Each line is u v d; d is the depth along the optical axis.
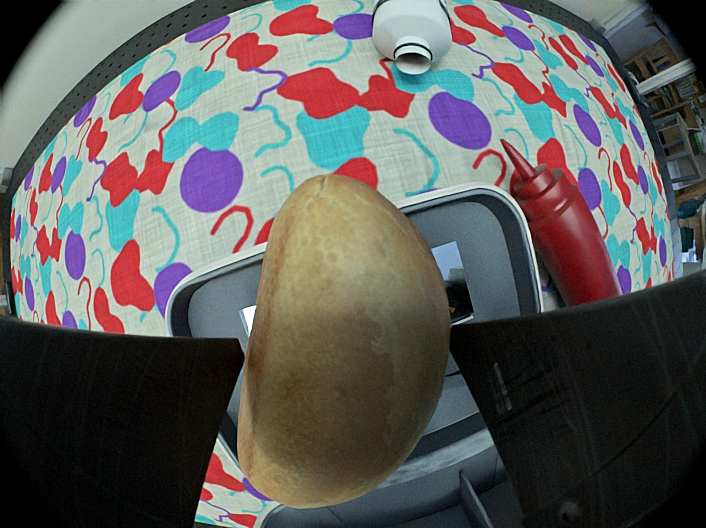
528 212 0.140
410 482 0.142
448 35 0.116
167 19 0.142
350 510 0.145
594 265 0.121
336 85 0.160
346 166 0.163
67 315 0.151
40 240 0.143
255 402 0.082
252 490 0.169
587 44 0.172
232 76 0.154
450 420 0.169
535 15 0.165
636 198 0.182
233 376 0.082
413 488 0.145
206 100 0.154
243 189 0.160
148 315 0.159
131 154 0.151
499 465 0.155
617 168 0.178
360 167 0.163
